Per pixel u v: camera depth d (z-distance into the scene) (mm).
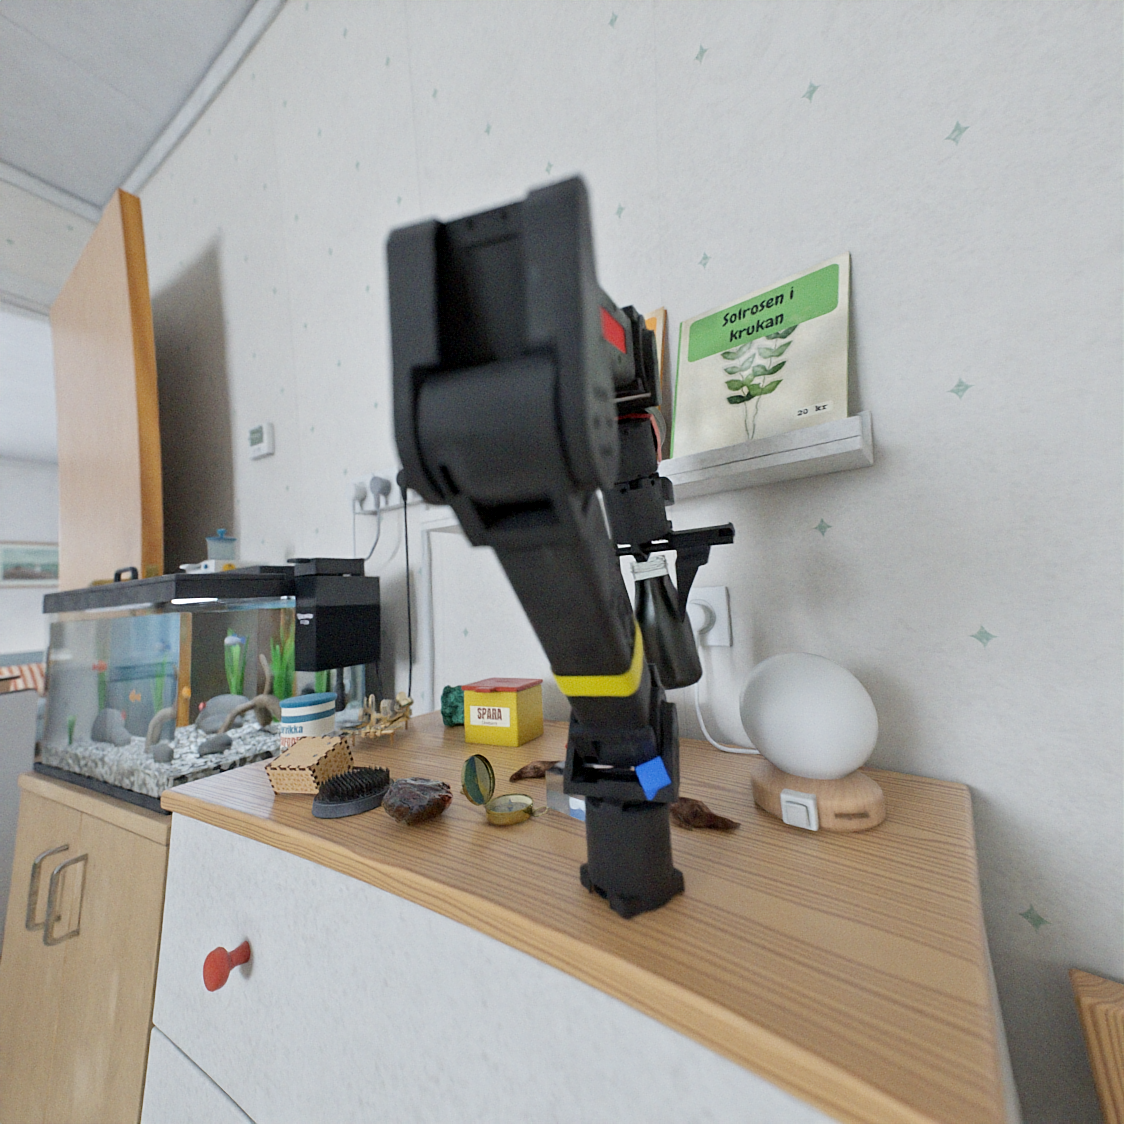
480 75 1022
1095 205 546
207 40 1539
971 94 603
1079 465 540
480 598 1006
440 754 718
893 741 615
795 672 481
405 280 219
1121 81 544
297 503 1401
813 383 624
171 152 1792
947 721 589
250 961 559
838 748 456
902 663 610
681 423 715
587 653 302
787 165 701
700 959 311
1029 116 576
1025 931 560
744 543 711
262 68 1470
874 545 627
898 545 614
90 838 947
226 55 1546
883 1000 286
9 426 4290
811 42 694
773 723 474
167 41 1547
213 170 1642
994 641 569
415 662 1113
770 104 717
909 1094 240
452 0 1064
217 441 1659
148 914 805
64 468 1878
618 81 850
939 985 297
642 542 471
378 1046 442
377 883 441
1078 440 541
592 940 328
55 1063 946
